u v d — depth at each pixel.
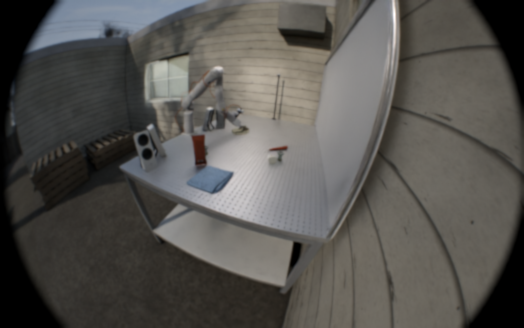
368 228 0.335
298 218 0.607
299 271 0.696
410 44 0.188
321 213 0.642
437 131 0.150
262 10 1.607
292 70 1.954
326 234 0.524
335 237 0.562
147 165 0.758
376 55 0.327
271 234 0.594
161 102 2.831
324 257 0.600
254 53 1.972
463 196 0.081
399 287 0.136
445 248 0.085
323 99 1.640
